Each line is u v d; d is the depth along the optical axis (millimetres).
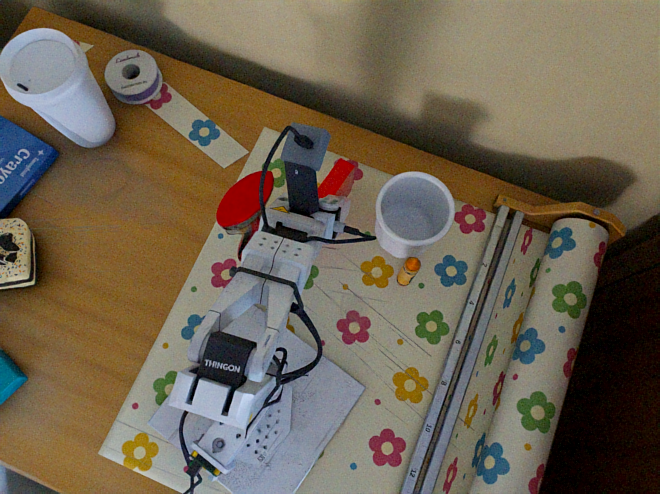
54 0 767
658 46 438
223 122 675
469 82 571
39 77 546
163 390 580
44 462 559
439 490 552
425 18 512
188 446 553
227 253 625
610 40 451
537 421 510
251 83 759
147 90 671
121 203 643
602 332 668
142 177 653
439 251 627
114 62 674
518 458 501
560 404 525
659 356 528
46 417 572
